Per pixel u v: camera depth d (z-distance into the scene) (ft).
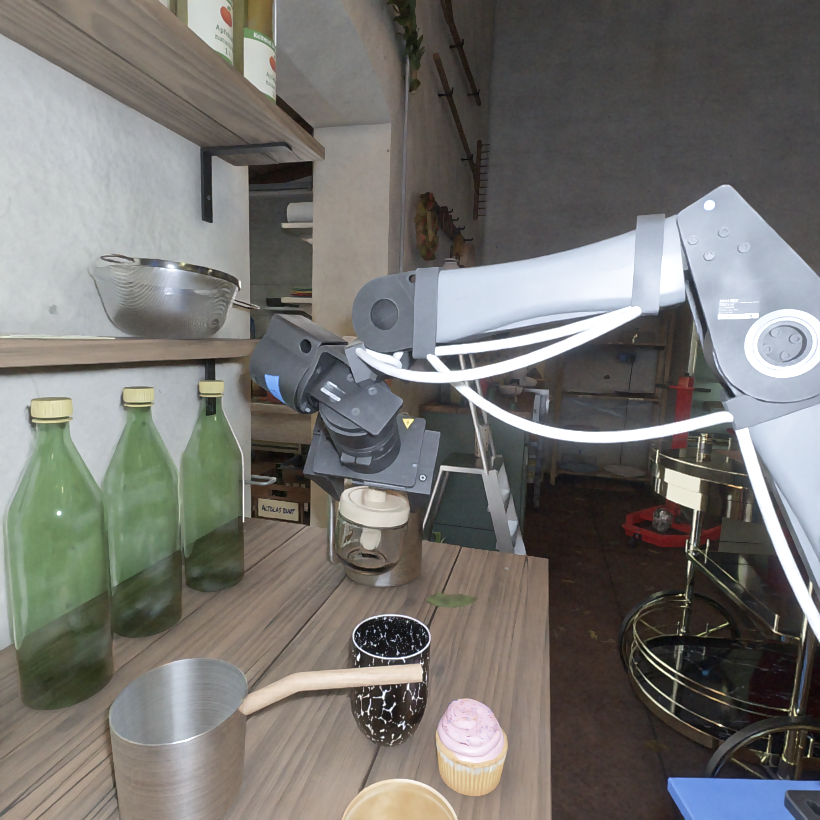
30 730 1.575
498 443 8.398
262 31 2.607
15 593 1.604
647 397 13.614
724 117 13.100
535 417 13.155
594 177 14.009
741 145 13.082
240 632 2.127
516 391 10.211
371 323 1.312
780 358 0.958
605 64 13.638
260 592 2.462
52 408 1.601
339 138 6.646
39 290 2.065
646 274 1.020
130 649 1.990
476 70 12.263
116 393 2.472
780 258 0.916
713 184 13.313
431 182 8.391
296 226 7.635
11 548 1.585
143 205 2.556
